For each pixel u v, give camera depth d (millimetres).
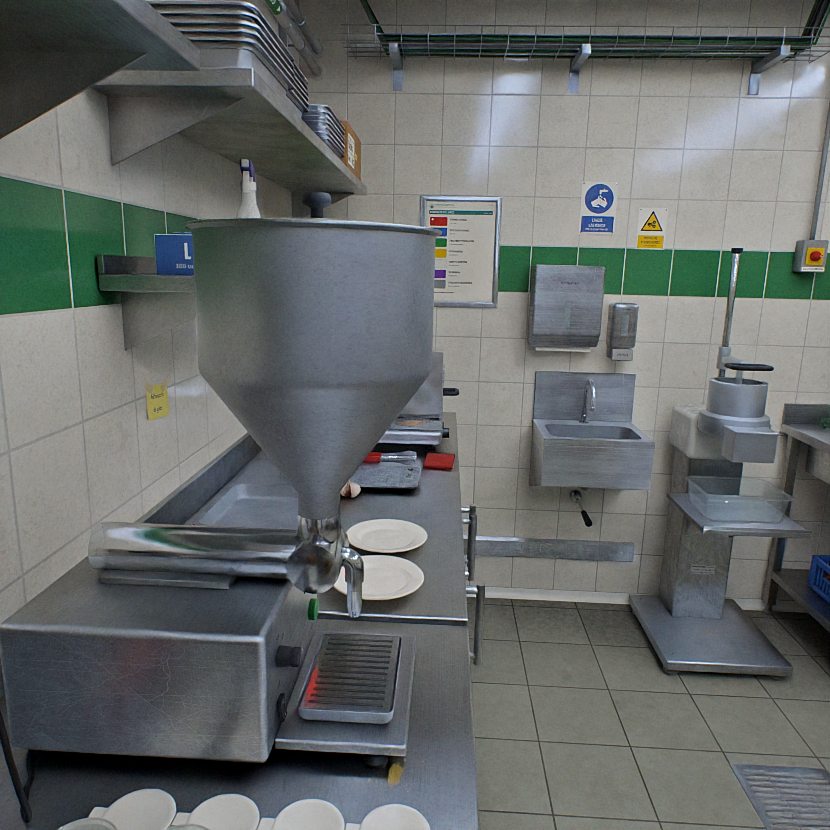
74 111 1105
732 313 2598
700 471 2689
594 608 3030
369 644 1007
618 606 3053
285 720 862
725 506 2564
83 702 795
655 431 2930
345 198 2790
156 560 889
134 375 1350
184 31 1156
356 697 882
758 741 2182
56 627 781
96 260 1190
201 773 808
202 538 893
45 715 801
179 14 1152
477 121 2698
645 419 2921
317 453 793
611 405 2898
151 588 878
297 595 940
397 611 1204
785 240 2731
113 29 768
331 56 2675
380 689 900
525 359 2893
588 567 3083
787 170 2674
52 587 874
